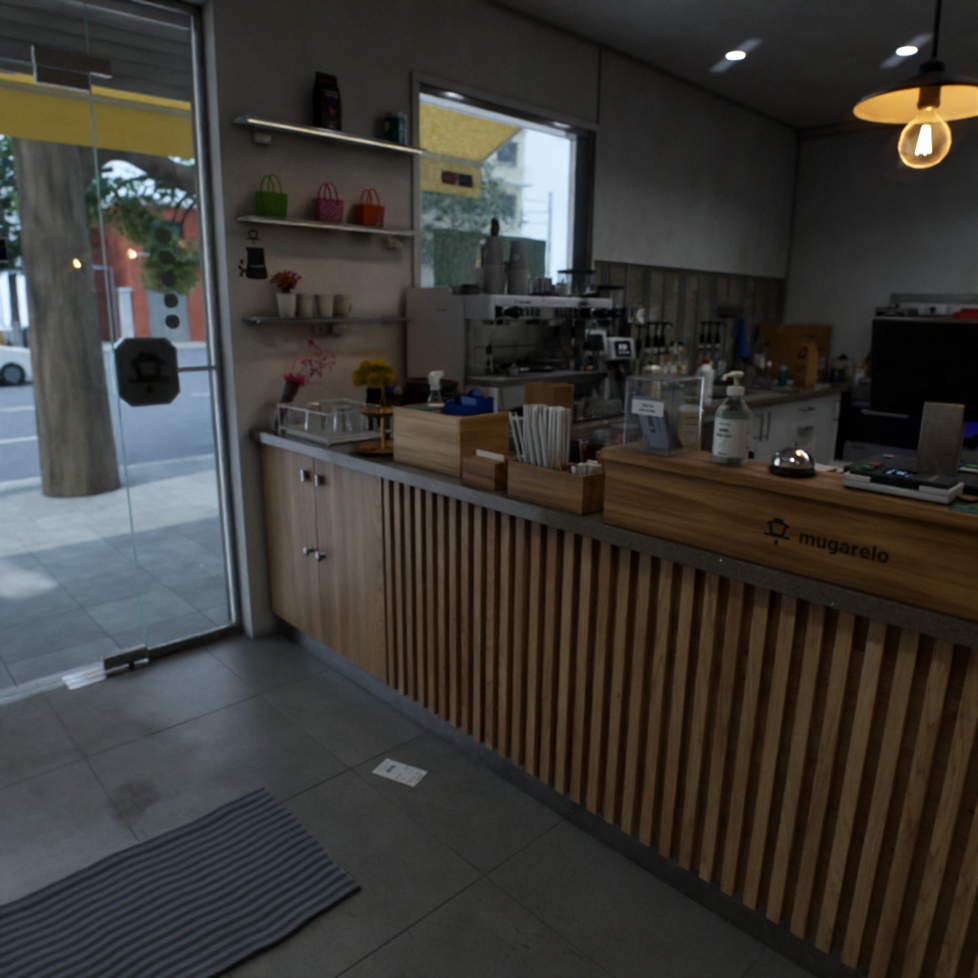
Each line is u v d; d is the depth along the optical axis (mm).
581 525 1698
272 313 2866
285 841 1886
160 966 1502
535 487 1822
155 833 1909
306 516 2737
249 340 2821
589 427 3063
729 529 1439
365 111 2983
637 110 4170
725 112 4809
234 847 1860
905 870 1305
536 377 3144
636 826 1802
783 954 1554
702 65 4153
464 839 1917
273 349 2898
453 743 2328
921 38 3601
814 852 1435
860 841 1383
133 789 2085
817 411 4764
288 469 2782
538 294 3160
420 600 2285
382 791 2107
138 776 2145
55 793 2054
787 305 5871
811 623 1369
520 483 1858
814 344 4784
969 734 1193
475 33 3294
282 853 1844
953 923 1254
